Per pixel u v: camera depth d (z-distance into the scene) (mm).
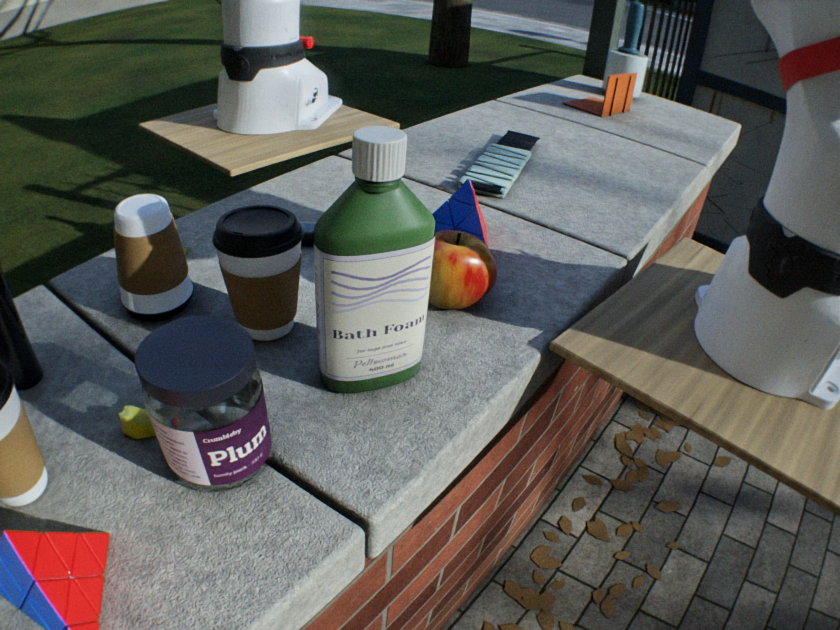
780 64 364
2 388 279
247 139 817
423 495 400
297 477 377
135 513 334
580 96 1178
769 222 405
